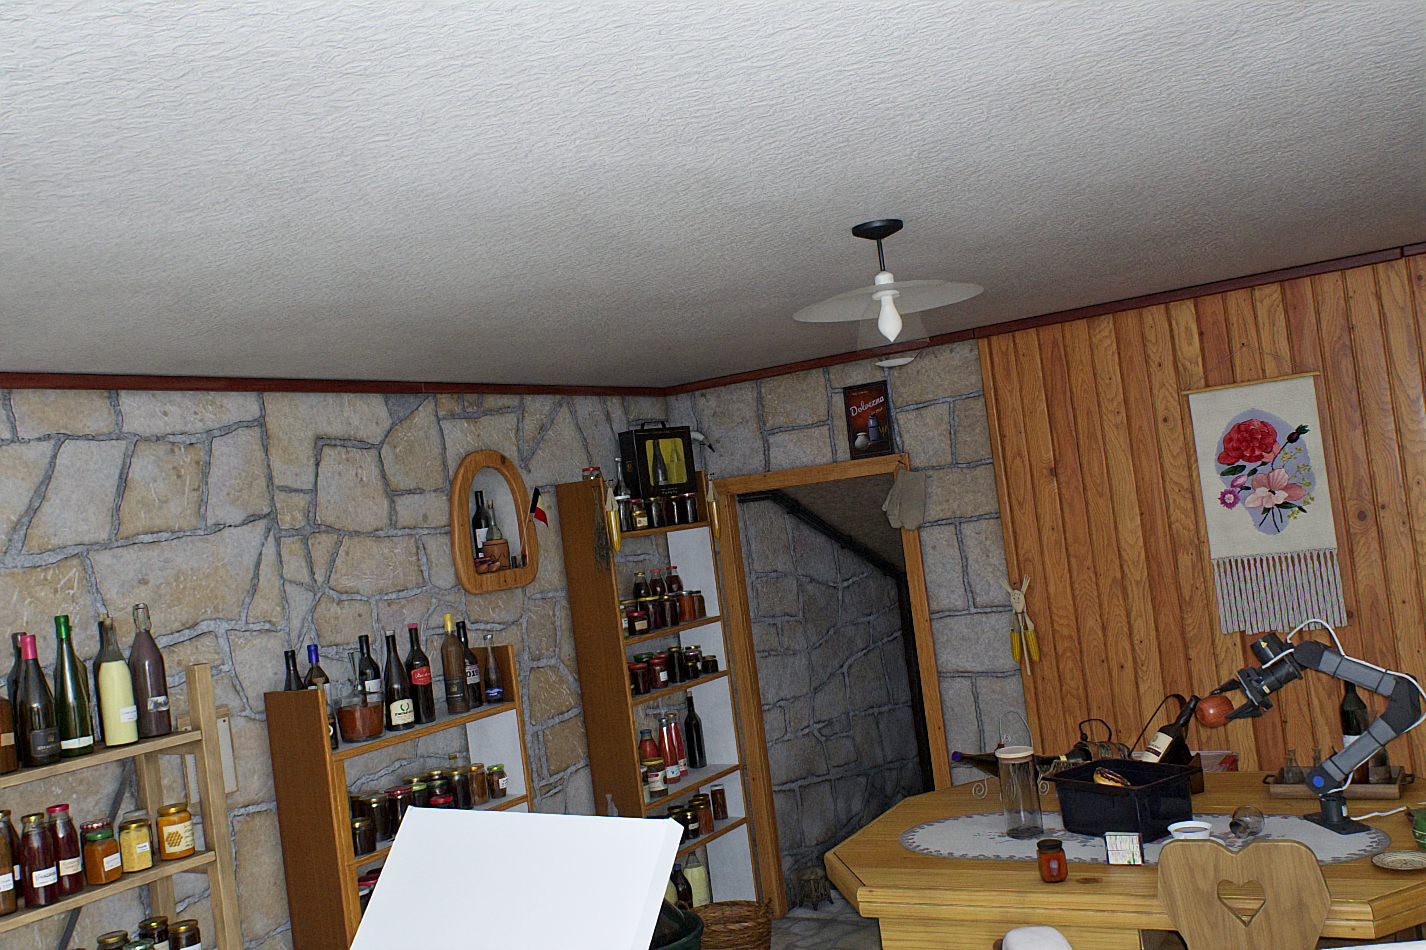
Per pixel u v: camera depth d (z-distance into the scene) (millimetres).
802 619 6058
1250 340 4480
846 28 1611
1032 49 1782
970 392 5040
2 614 3198
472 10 1412
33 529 3293
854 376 5293
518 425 4919
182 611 3618
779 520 5988
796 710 5907
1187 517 4613
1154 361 4649
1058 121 2168
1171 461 4634
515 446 4886
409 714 4004
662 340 4210
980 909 3129
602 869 2066
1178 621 4645
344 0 1346
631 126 1897
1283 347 4426
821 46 1664
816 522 6228
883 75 1811
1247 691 3364
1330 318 4347
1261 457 4469
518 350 4021
